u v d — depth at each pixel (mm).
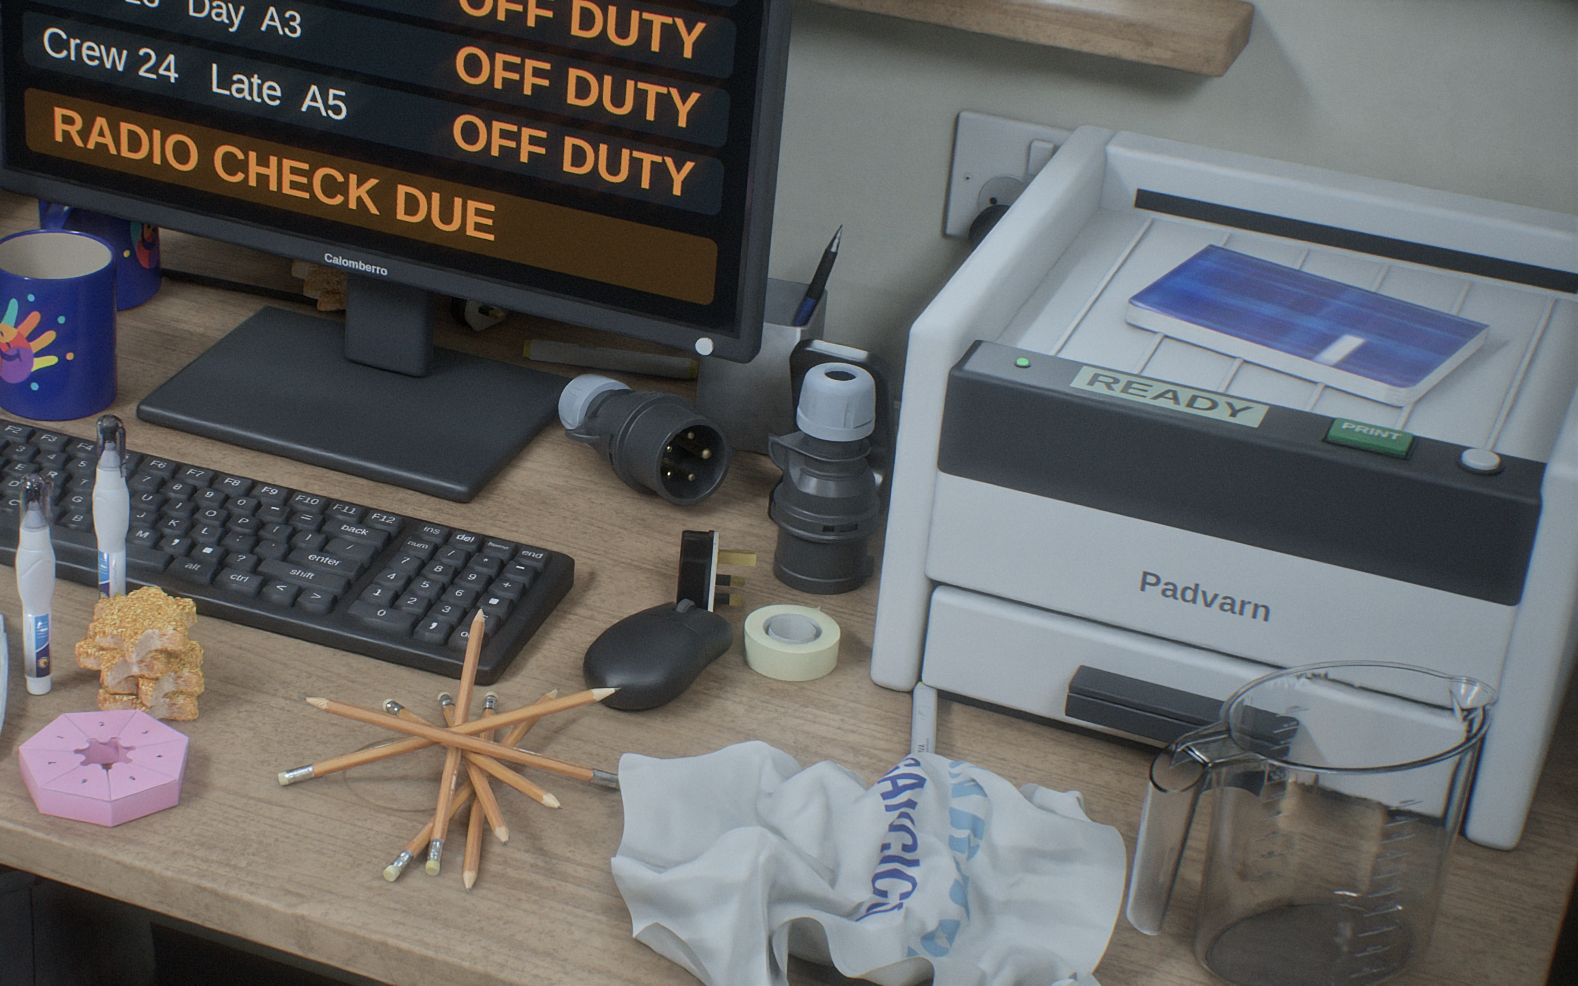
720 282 1959
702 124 1919
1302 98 1988
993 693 1808
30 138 2125
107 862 1664
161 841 1674
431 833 1679
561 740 1779
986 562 1779
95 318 2064
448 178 2007
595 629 1888
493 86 1966
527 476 2052
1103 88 2036
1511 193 1962
